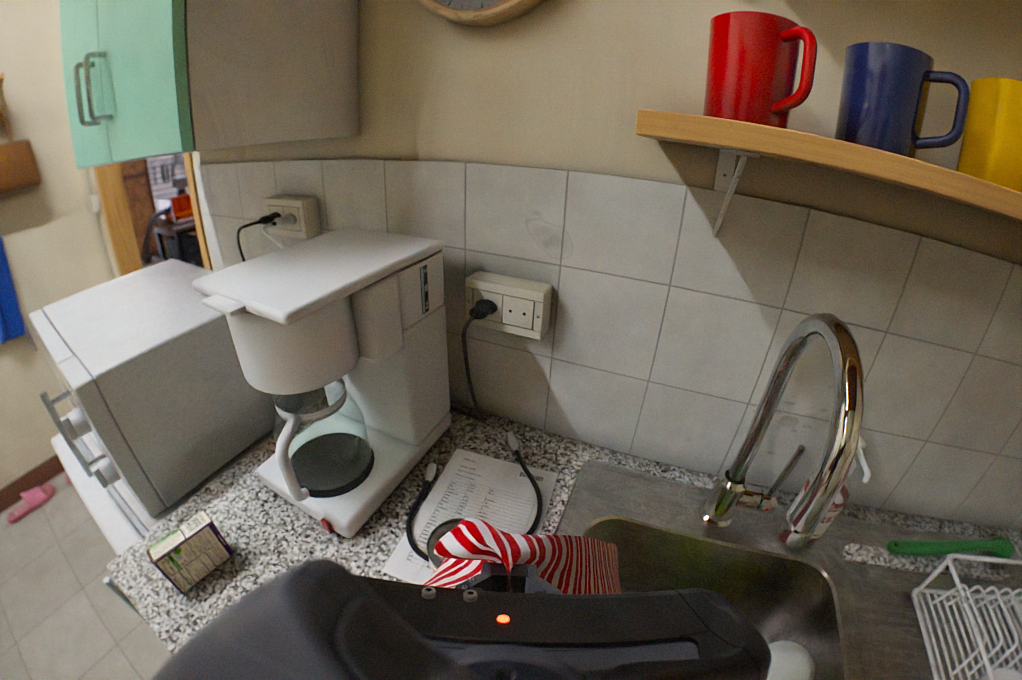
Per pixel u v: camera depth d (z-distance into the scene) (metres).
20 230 1.003
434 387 0.589
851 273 0.397
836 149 0.222
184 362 0.488
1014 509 0.366
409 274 0.475
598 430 0.631
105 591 0.870
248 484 0.508
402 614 0.131
